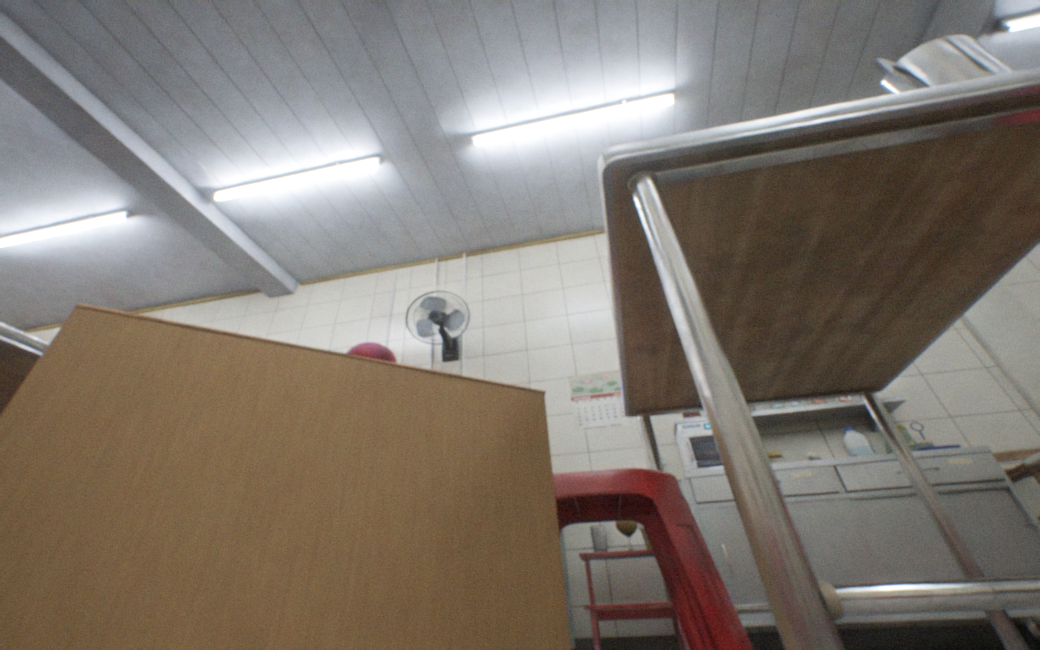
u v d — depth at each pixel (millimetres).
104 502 384
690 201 626
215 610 377
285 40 2648
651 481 826
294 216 3778
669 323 887
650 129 3211
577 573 2526
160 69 2761
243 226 3853
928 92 528
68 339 438
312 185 3520
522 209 3796
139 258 4144
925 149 568
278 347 527
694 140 559
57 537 360
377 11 2539
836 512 2061
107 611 349
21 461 375
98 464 396
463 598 466
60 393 412
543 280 3839
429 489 513
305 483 460
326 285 4400
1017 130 549
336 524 452
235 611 382
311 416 500
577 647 2333
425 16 2567
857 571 1922
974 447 2078
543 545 537
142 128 3078
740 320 886
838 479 2131
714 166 566
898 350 1012
